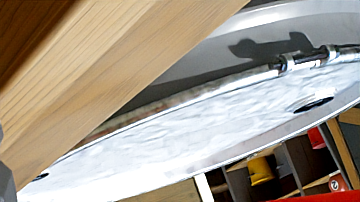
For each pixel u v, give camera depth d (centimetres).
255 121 143.2
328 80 131.1
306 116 152.6
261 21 104.2
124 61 37.5
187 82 101.5
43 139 46.0
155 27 34.6
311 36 107.1
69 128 45.7
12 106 38.2
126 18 32.4
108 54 35.8
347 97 144.6
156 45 36.9
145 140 126.4
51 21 31.1
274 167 806.9
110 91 41.5
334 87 138.5
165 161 150.3
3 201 9.6
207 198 485.5
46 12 31.2
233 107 125.6
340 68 125.5
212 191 804.1
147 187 157.4
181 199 478.7
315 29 107.9
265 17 104.3
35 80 35.7
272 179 793.7
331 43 108.5
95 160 127.7
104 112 45.0
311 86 131.0
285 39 105.2
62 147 49.5
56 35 31.6
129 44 35.5
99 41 33.8
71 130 46.3
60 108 41.3
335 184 662.6
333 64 107.4
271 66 100.3
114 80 39.9
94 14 30.8
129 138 121.1
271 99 129.8
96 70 37.4
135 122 100.8
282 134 155.6
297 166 698.4
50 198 144.7
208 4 34.1
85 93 40.3
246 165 775.3
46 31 31.5
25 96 37.4
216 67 102.0
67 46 33.1
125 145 124.8
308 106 143.8
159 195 472.7
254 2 104.2
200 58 102.1
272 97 128.6
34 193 136.2
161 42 36.8
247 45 103.3
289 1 105.3
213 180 860.7
